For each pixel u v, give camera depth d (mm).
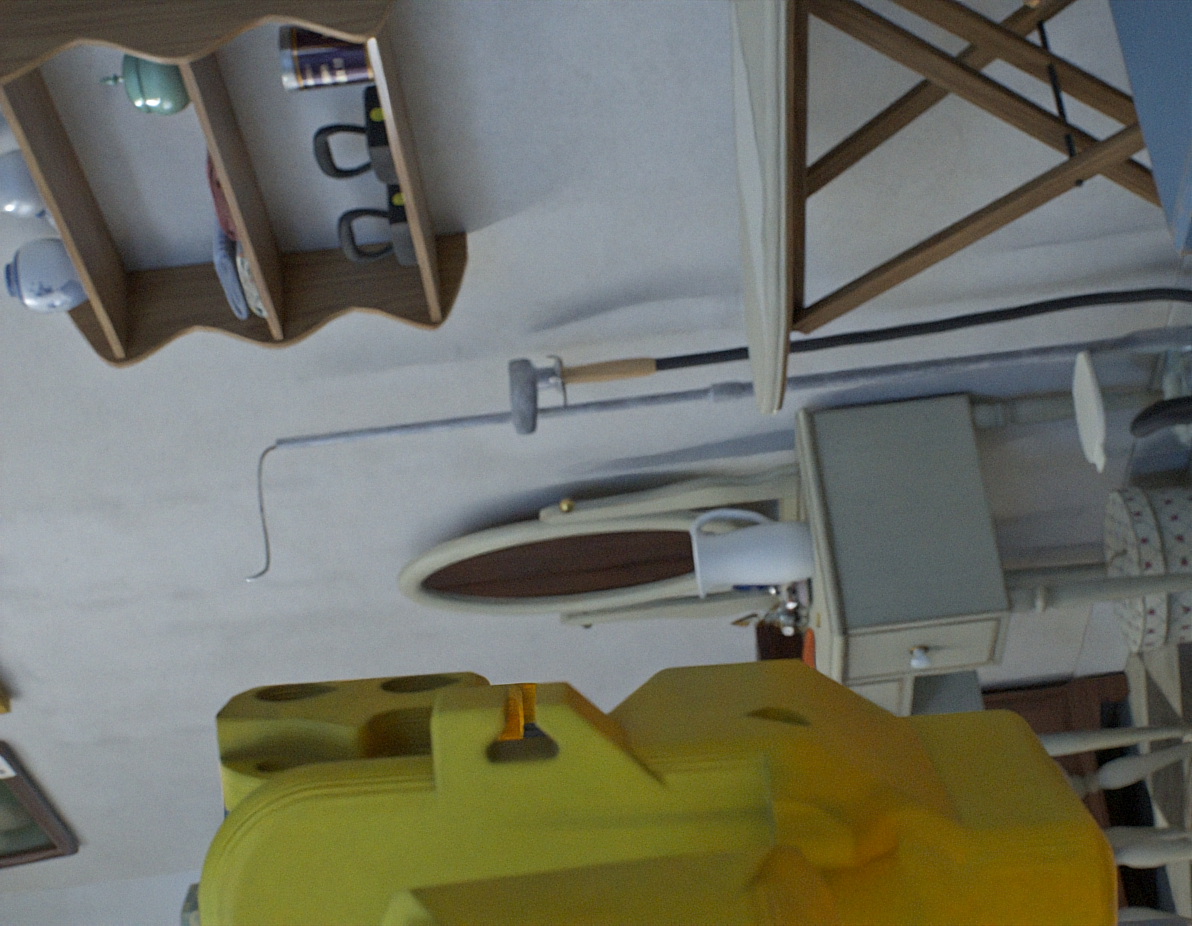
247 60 3156
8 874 5631
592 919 123
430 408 3975
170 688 4825
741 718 169
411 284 3500
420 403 3958
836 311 3099
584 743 162
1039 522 4563
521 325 3782
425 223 3359
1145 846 3883
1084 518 4567
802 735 166
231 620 4586
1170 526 4160
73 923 5692
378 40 2931
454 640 4761
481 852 163
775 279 2890
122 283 3501
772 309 2948
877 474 3999
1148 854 3877
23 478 4043
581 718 162
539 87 3266
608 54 3219
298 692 188
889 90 3349
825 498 3983
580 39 3186
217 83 3118
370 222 3500
